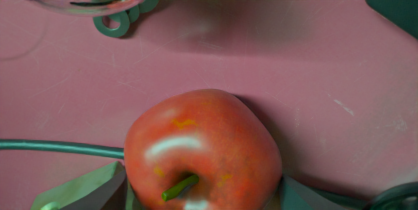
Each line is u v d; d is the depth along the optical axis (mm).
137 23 262
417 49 251
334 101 273
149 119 242
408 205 284
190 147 229
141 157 235
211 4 252
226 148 229
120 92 286
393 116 274
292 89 272
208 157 228
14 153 321
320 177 302
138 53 271
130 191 298
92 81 284
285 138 290
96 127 302
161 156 232
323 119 280
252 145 236
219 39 261
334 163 295
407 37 248
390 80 262
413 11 216
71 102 294
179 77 276
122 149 305
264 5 249
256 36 258
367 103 271
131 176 242
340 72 263
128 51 271
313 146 291
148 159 234
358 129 281
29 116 303
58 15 264
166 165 233
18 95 296
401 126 276
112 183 242
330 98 272
